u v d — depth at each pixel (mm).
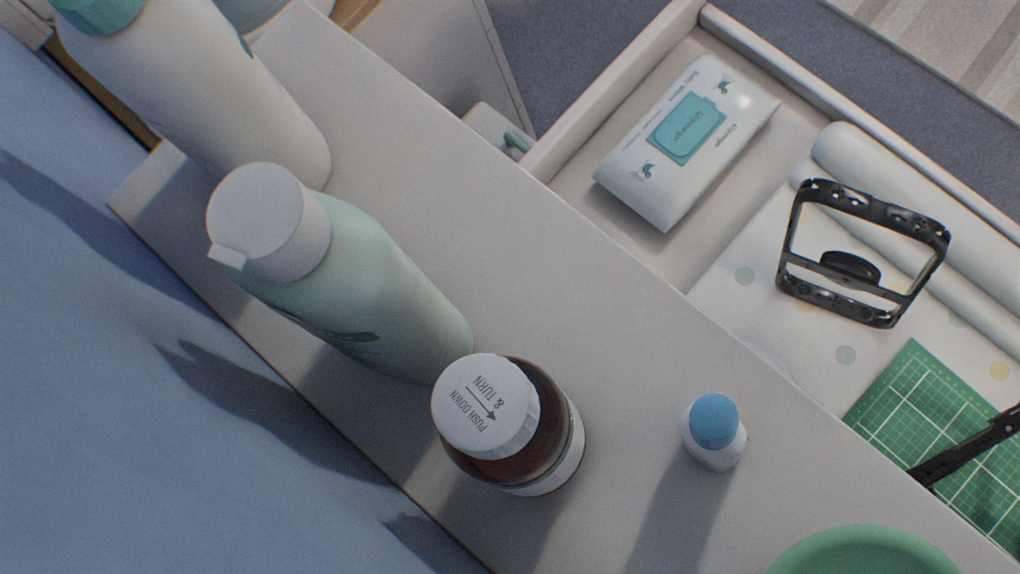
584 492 397
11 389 157
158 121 329
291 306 291
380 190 430
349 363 414
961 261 899
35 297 216
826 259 794
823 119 996
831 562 301
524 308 415
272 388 375
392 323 315
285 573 193
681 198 941
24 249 244
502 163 429
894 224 686
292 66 447
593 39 1997
